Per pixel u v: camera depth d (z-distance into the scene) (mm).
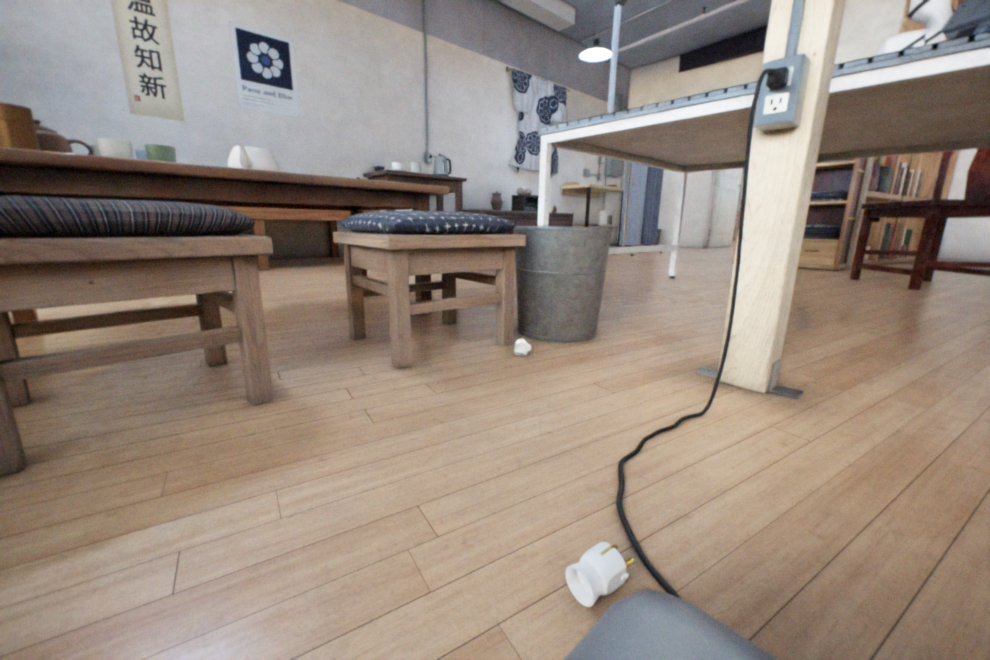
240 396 767
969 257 4322
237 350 1039
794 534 439
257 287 698
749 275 796
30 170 796
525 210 5170
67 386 802
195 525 440
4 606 346
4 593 358
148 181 915
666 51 5985
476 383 844
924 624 340
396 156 4195
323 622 335
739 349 828
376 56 3882
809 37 681
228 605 349
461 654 312
